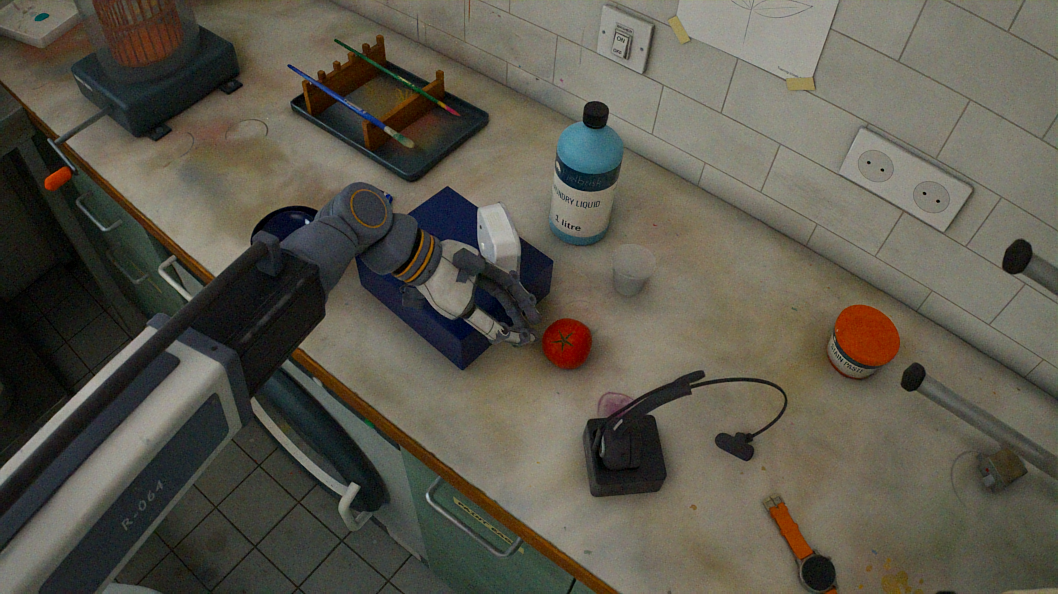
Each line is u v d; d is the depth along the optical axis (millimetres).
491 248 842
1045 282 386
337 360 890
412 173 1081
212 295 525
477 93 1241
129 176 1072
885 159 875
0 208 1783
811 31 837
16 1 1379
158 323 528
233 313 559
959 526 790
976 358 951
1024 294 859
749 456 788
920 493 817
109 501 424
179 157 1103
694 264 1026
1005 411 897
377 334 919
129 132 1123
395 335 920
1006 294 879
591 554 758
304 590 1531
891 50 786
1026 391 919
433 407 859
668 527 782
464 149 1147
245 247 994
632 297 982
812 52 855
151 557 1537
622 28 1009
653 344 936
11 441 1619
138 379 485
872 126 867
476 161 1131
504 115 1207
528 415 861
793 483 822
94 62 1142
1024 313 876
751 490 814
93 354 1865
